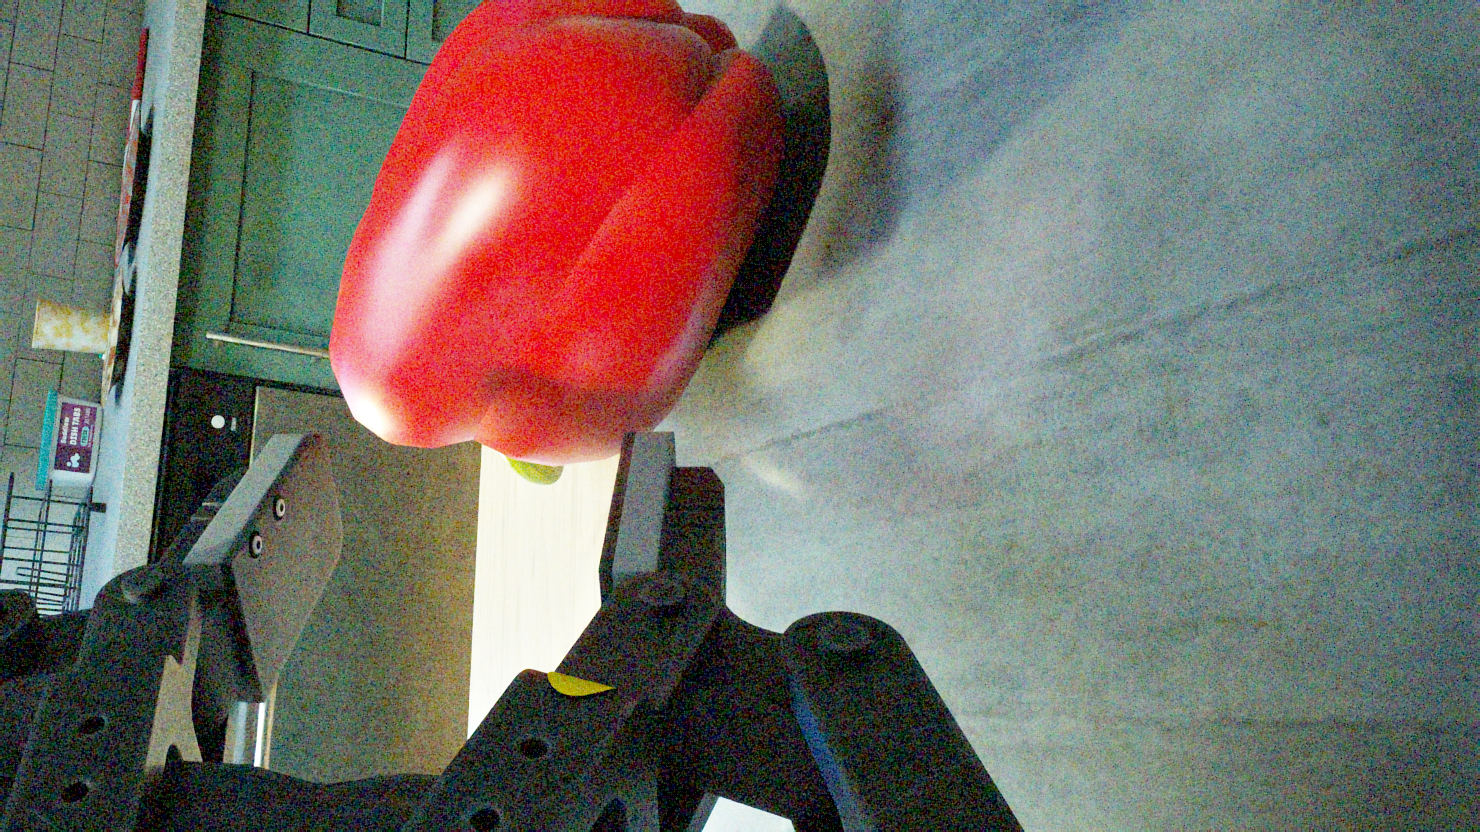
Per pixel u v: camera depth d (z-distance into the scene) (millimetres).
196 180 1624
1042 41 172
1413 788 116
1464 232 118
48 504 1616
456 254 202
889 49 204
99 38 2244
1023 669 161
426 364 214
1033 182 170
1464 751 113
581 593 284
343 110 1730
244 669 160
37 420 2075
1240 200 140
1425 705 116
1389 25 127
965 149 184
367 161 1728
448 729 1589
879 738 111
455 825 101
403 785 115
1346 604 123
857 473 197
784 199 226
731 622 136
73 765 113
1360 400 124
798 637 124
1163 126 151
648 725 115
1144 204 152
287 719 1518
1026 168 172
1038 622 159
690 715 129
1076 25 166
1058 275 164
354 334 220
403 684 1579
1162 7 153
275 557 166
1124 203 155
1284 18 138
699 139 194
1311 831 123
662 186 195
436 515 1640
